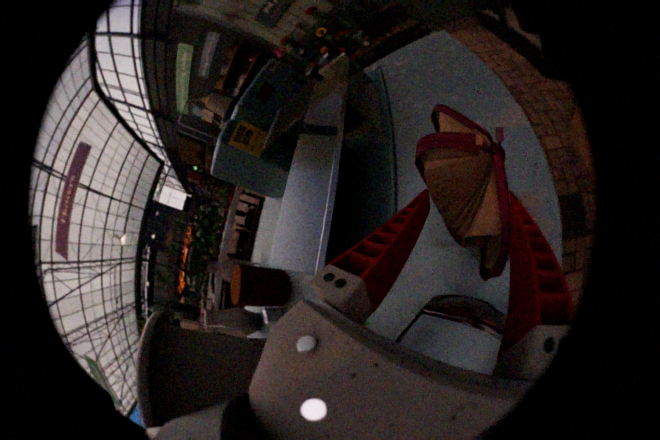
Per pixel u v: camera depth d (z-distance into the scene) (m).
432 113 0.105
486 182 0.063
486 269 0.083
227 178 0.450
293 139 0.370
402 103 0.246
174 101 2.548
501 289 0.073
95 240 2.224
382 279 0.062
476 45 0.474
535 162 0.054
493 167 0.054
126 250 4.321
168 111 2.721
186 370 0.066
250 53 1.709
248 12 0.984
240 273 0.301
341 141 0.194
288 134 0.356
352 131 0.327
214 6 0.728
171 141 4.607
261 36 1.420
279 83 0.343
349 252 0.072
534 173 0.057
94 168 1.928
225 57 1.580
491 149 0.057
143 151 4.898
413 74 0.231
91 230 2.014
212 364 0.093
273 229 0.519
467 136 0.069
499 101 0.090
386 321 0.168
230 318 0.359
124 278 3.975
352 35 1.128
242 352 0.136
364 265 0.066
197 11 0.700
